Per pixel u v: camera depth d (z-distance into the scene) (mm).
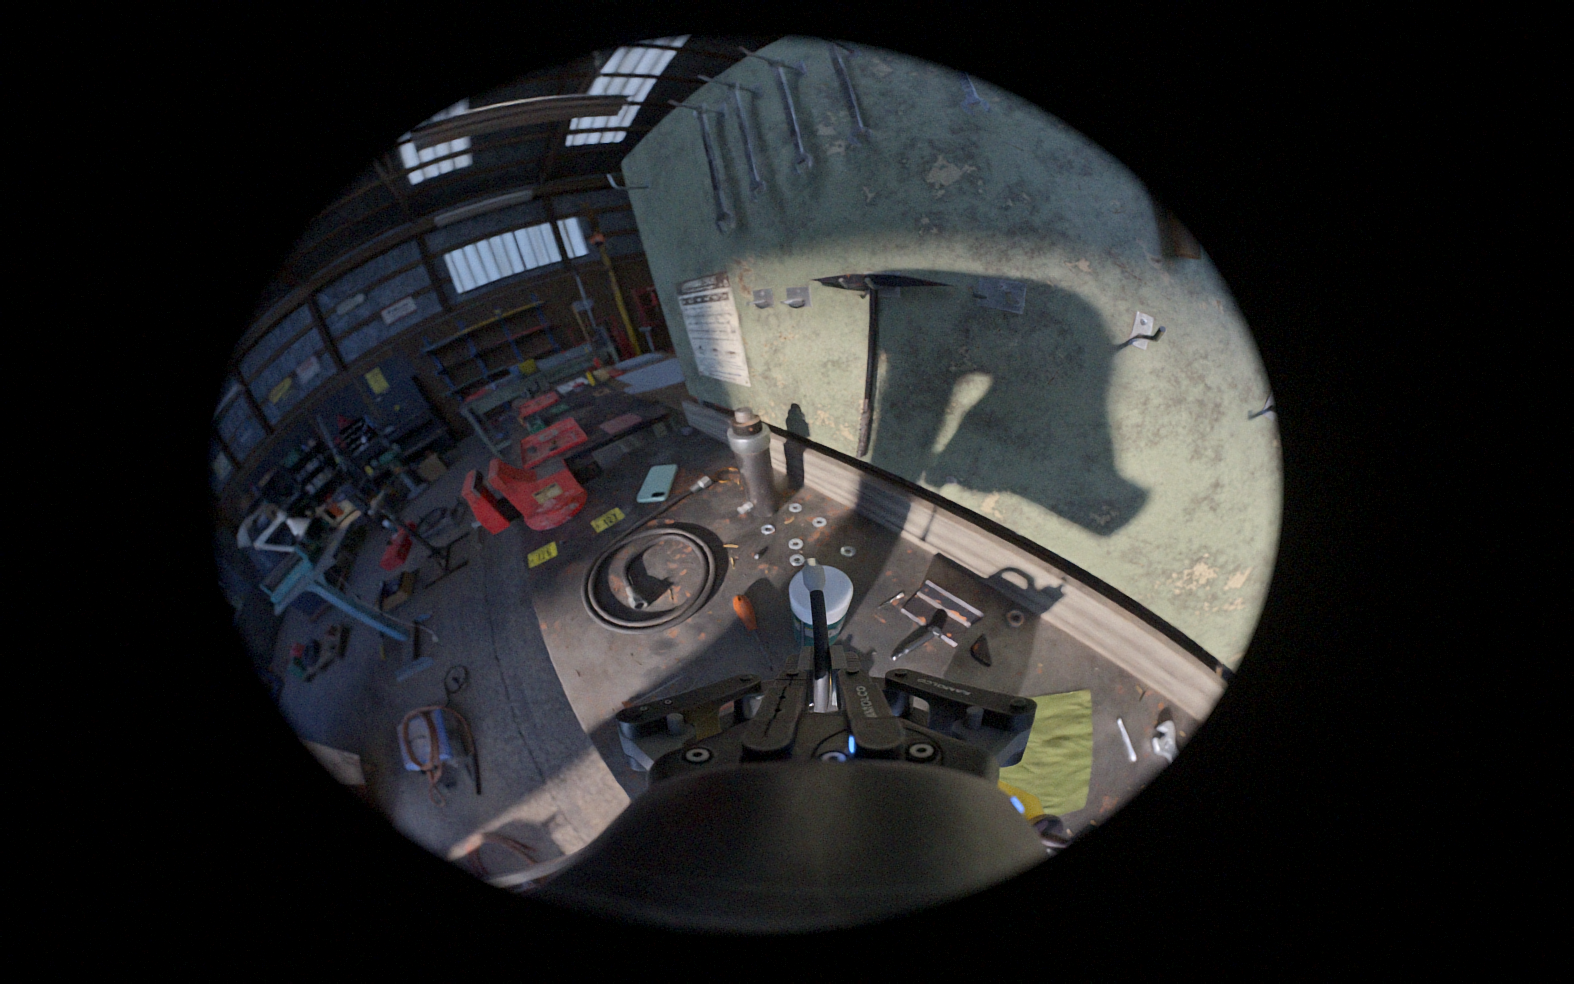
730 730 67
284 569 487
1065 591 276
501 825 379
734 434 477
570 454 1002
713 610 454
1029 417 251
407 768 413
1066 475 243
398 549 1811
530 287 3684
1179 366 89
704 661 385
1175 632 176
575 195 3044
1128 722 123
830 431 534
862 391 423
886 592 430
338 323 1825
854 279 284
